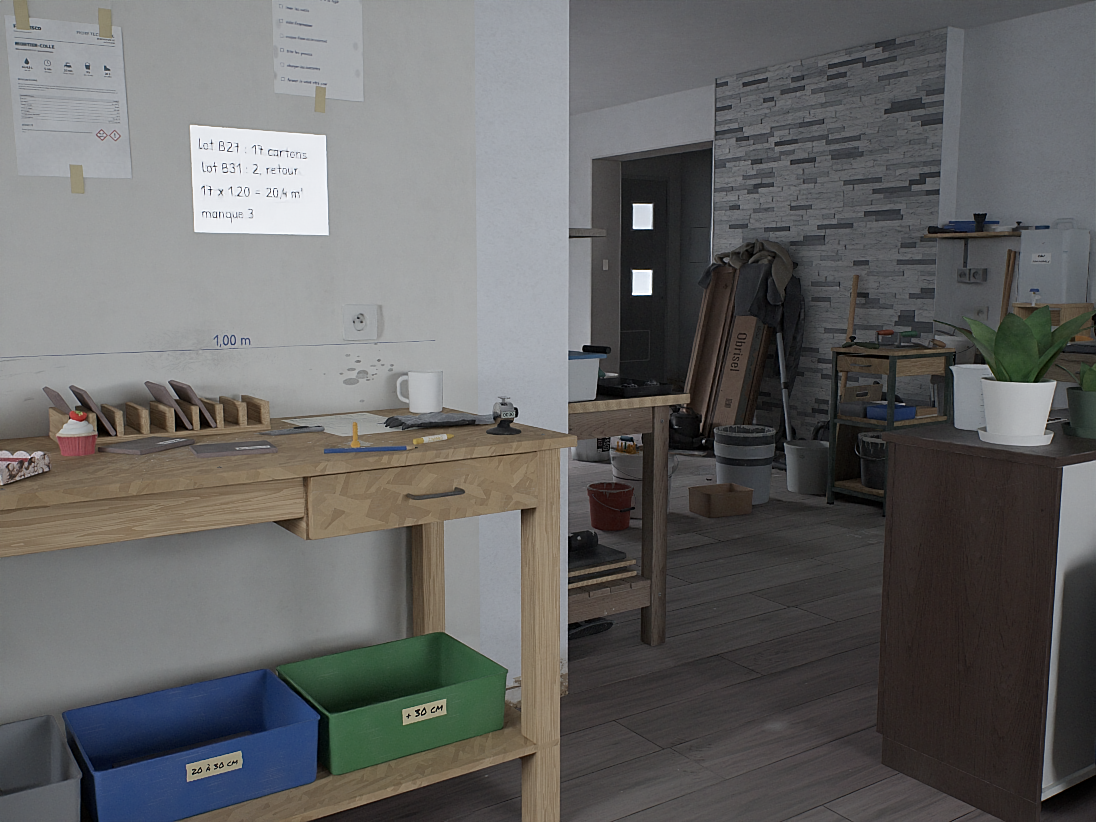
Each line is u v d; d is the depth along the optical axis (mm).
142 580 2233
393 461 1867
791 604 3708
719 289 7169
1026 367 2206
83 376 2123
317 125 2338
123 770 1779
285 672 2241
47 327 2076
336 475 1825
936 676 2349
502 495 2022
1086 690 2255
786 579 4013
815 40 6017
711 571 4122
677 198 10653
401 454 1875
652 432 3206
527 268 2689
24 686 2125
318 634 2474
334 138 2364
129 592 2221
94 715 2030
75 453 1852
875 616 3577
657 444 3210
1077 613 2200
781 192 6748
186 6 2156
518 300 2684
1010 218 5608
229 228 2254
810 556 4341
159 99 2147
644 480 3256
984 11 5359
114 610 2207
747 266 6857
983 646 2244
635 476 4981
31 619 2118
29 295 2052
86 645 2183
